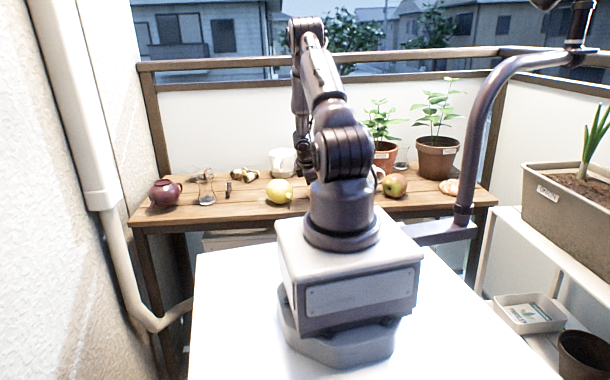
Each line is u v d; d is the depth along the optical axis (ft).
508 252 4.271
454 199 3.460
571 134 3.230
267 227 3.764
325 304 1.705
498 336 1.955
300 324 1.727
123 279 3.155
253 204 3.518
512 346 1.892
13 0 2.167
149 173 4.151
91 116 2.626
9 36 2.120
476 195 3.525
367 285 1.725
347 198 1.688
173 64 3.913
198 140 4.357
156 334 4.102
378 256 1.723
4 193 2.021
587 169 2.720
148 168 4.129
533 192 2.612
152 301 3.651
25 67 2.238
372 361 1.830
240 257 2.737
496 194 4.452
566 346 2.665
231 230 3.733
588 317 3.157
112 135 3.314
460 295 2.264
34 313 2.204
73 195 2.666
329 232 1.795
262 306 2.236
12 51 2.137
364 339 1.786
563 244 2.387
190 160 4.448
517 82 3.934
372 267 1.687
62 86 2.465
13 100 2.124
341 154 1.635
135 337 3.565
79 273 2.689
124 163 3.528
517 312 3.168
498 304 3.145
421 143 4.081
